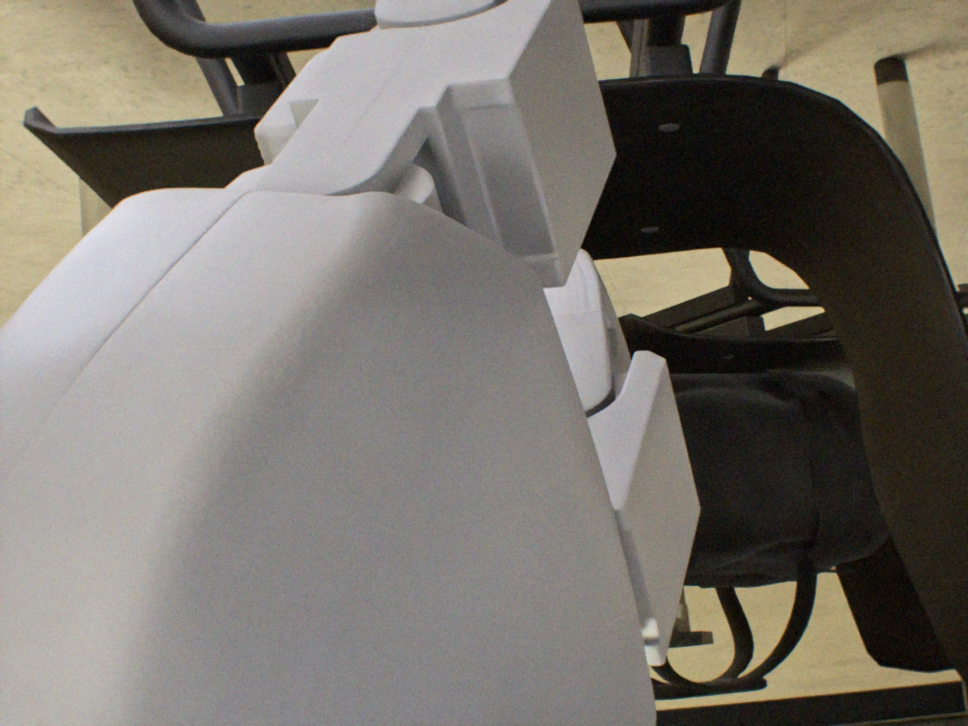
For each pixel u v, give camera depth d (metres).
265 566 0.136
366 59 0.195
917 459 1.162
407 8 0.207
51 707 0.127
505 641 0.162
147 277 0.155
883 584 2.115
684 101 0.936
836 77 2.347
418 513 0.149
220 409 0.138
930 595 1.217
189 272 0.154
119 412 0.140
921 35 2.199
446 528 0.152
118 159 0.961
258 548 0.136
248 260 0.153
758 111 0.958
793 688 5.621
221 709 0.131
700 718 2.189
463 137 0.187
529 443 0.164
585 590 0.175
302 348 0.144
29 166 2.434
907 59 2.292
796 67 2.293
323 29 0.882
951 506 1.137
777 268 3.548
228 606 0.133
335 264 0.151
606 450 0.222
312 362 0.144
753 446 1.768
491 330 0.160
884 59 2.283
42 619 0.130
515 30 0.194
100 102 2.197
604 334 0.247
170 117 2.283
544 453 0.167
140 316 0.150
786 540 1.796
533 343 0.165
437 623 0.152
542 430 0.166
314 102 0.188
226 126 0.904
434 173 0.191
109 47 2.009
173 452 0.136
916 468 1.169
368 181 0.167
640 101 0.929
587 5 0.879
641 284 3.594
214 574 0.133
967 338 0.909
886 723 2.133
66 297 0.156
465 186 0.186
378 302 0.151
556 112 0.198
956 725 1.938
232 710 0.131
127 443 0.138
